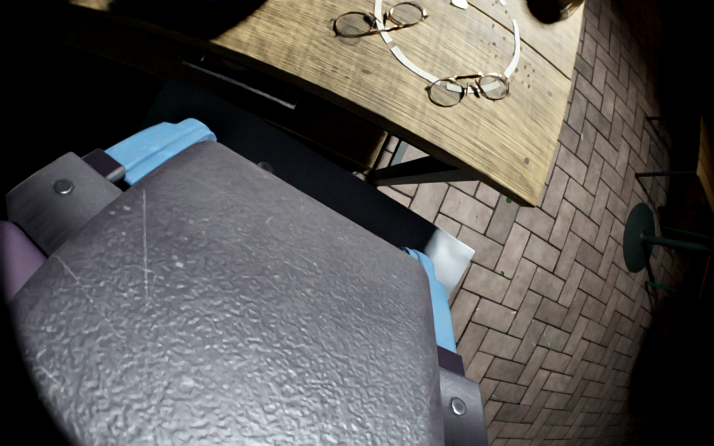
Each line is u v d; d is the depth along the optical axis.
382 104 0.316
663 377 1.787
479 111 0.337
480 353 1.287
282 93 0.381
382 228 0.493
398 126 0.323
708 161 0.998
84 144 0.901
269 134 0.450
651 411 1.828
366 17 0.304
